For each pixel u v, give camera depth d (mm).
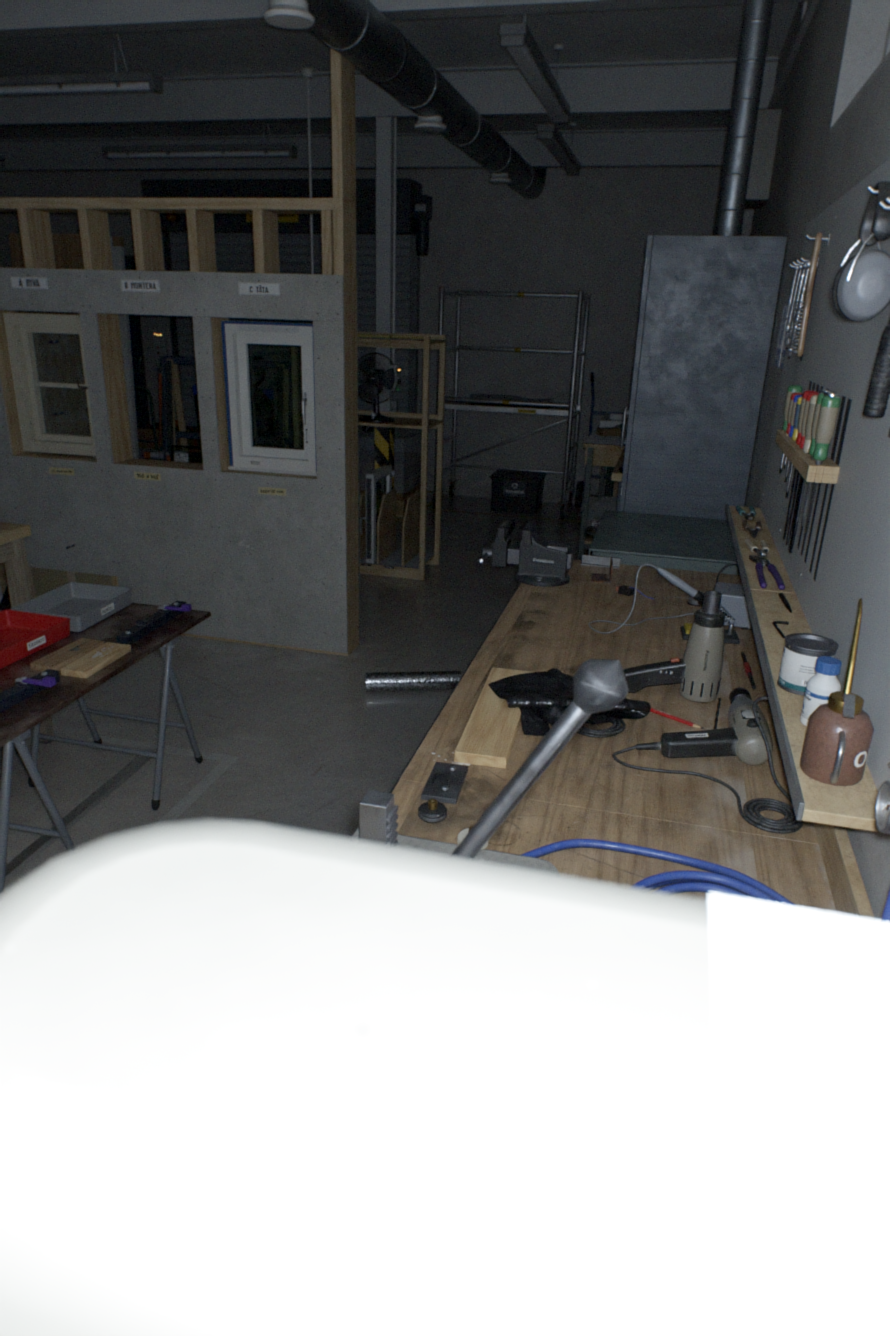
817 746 1087
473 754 1564
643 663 2059
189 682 4120
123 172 8285
